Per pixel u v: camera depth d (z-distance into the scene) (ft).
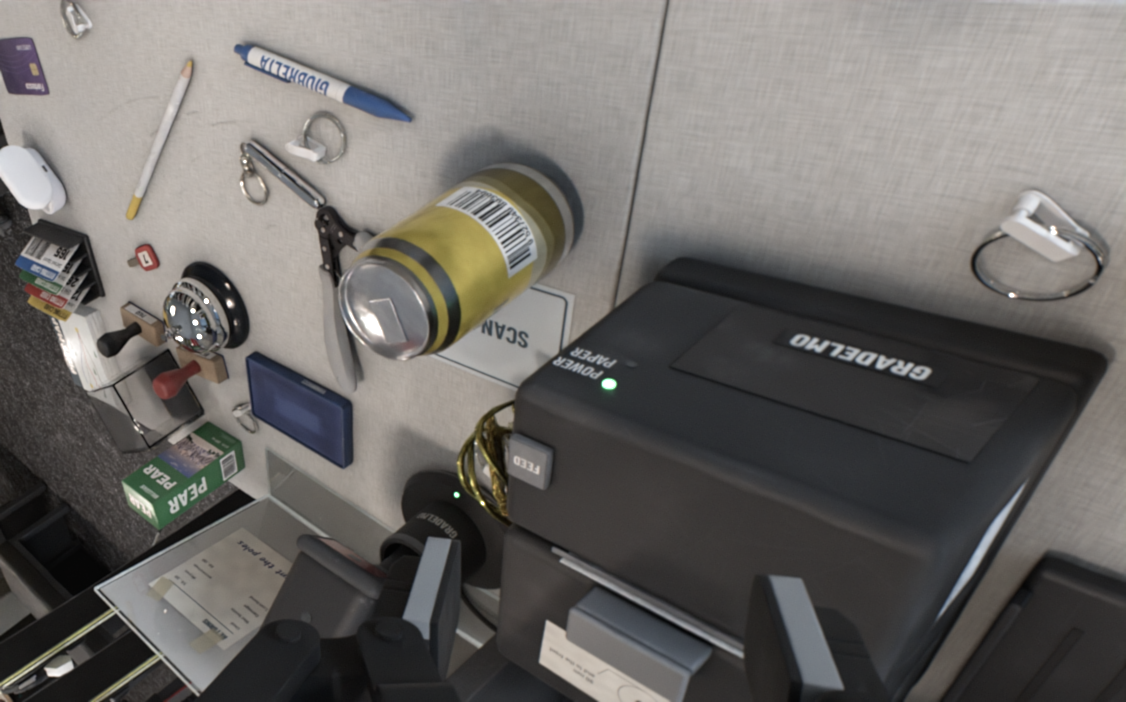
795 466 0.934
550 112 1.344
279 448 2.595
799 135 1.091
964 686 1.202
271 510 2.726
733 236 1.219
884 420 0.948
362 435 2.209
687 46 1.141
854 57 1.006
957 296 1.045
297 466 2.564
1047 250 0.930
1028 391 0.930
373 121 1.641
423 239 1.293
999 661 1.184
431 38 1.446
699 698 1.172
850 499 0.886
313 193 1.854
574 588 1.259
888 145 1.023
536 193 1.348
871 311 1.086
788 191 1.134
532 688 1.869
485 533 1.933
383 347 1.407
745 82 1.109
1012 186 0.953
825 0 1.000
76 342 3.329
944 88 0.956
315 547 1.797
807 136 1.085
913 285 1.076
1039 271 0.972
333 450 2.294
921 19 0.942
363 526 2.438
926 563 0.839
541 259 1.353
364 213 1.788
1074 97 0.879
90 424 12.063
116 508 13.113
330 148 1.770
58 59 2.459
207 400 2.817
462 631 2.307
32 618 18.359
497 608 2.127
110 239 2.780
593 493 1.134
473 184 1.380
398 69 1.533
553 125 1.351
